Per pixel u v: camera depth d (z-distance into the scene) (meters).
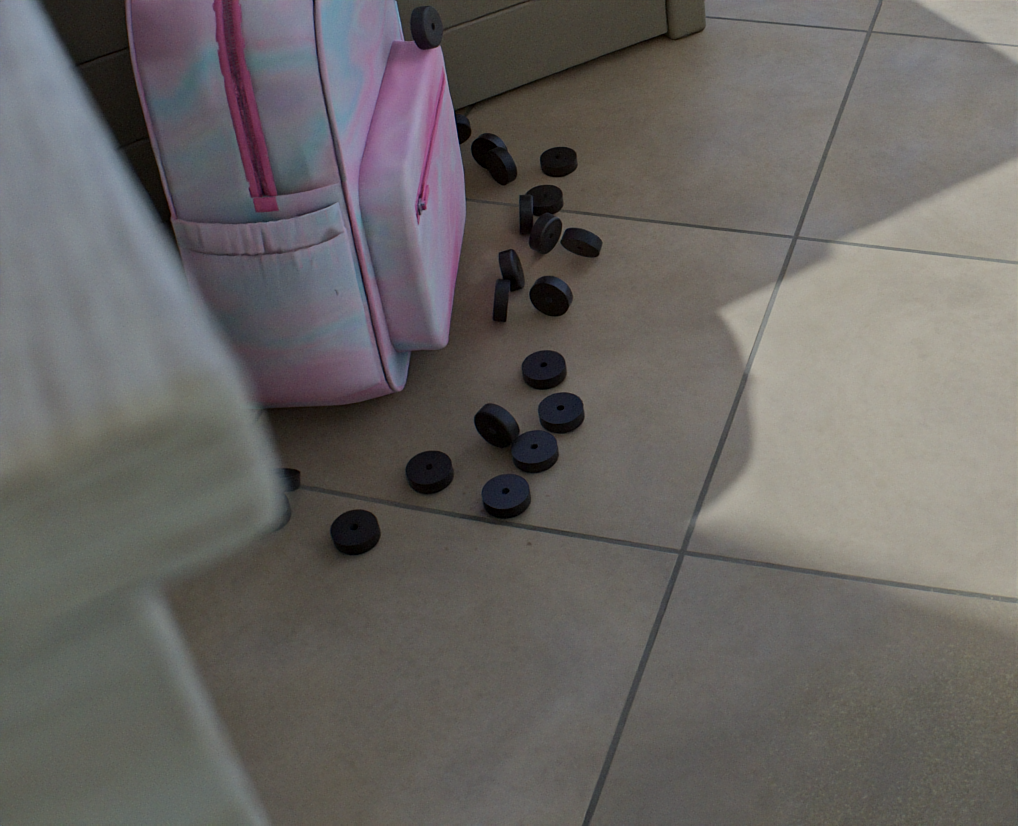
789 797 0.975
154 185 1.438
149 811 0.169
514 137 1.606
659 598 1.112
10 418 0.126
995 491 1.199
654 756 1.000
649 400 1.283
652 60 1.731
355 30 1.174
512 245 1.455
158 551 0.134
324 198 1.133
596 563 1.139
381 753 0.996
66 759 0.157
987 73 1.706
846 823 0.959
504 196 1.520
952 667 1.061
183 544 0.135
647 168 1.559
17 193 0.154
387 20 1.323
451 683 1.046
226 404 0.132
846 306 1.383
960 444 1.241
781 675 1.056
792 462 1.225
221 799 0.175
